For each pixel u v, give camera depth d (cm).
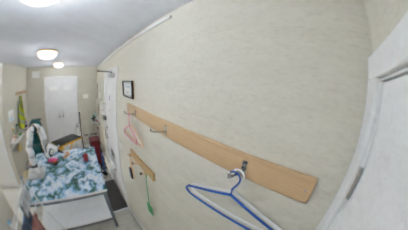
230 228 50.5
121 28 86.7
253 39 39.4
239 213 47.2
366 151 17.4
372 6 10.8
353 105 22.7
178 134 65.0
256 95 41.0
